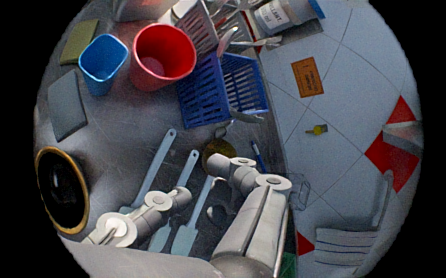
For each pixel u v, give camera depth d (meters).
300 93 0.408
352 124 0.333
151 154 0.282
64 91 0.153
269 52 0.428
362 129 0.316
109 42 0.157
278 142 0.484
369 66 0.252
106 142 0.225
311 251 0.529
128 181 0.246
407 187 0.208
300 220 0.533
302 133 0.444
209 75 0.274
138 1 0.186
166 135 0.299
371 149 0.307
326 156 0.409
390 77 0.214
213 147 0.314
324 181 0.432
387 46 0.181
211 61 0.239
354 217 0.372
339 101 0.342
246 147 0.461
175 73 0.276
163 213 0.087
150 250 0.238
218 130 0.392
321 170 0.431
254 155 0.483
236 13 0.289
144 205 0.085
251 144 0.477
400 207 0.225
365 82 0.275
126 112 0.253
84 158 0.193
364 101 0.293
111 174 0.226
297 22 0.285
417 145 0.119
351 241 0.319
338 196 0.406
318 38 0.318
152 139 0.285
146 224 0.073
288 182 0.069
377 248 0.280
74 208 0.150
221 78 0.232
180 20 0.266
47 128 0.134
